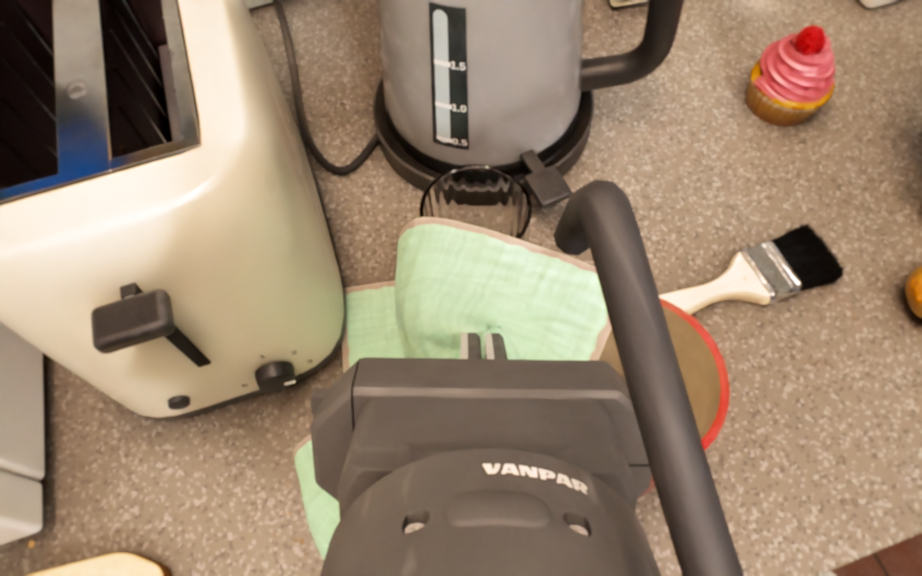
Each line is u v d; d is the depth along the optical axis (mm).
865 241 461
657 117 527
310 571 368
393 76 442
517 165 472
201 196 270
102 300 286
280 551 374
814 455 388
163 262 280
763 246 445
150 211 266
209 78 302
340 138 530
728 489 380
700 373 328
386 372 221
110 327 269
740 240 465
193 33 318
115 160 278
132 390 359
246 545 376
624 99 538
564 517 134
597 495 147
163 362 342
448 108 426
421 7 373
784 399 406
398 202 495
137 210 265
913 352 418
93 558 364
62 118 292
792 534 367
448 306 322
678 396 77
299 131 536
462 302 328
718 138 513
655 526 372
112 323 270
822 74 480
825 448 390
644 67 455
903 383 408
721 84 542
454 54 389
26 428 383
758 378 414
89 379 345
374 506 146
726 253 461
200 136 283
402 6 384
